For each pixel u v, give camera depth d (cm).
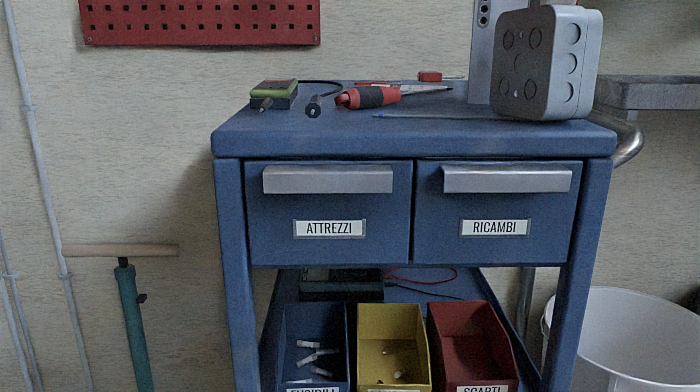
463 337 83.6
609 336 121.8
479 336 83.9
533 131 51.3
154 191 114.1
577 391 96.6
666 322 113.0
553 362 61.2
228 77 105.7
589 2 101.8
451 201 53.5
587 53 50.6
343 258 55.6
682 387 85.1
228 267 55.5
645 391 87.4
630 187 116.0
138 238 118.0
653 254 122.2
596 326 121.8
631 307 117.9
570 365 61.1
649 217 118.7
